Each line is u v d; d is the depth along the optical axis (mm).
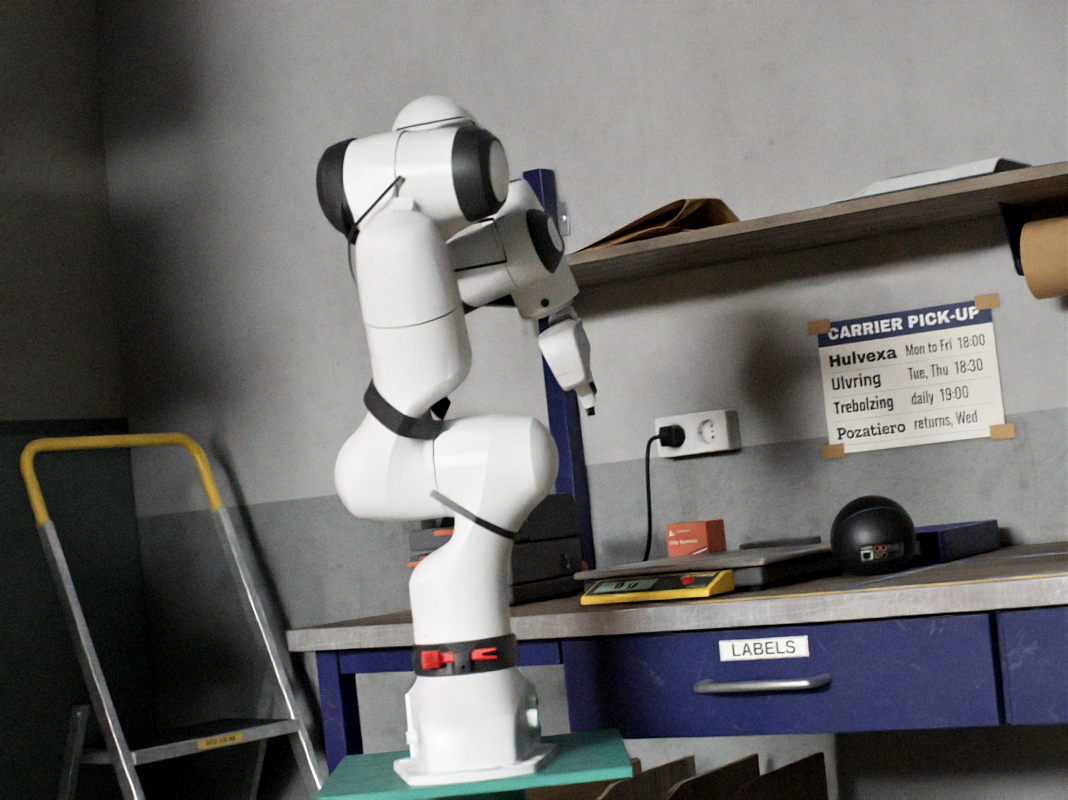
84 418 3799
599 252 2873
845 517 2466
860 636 2177
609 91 3224
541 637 2417
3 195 3683
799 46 3019
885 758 2945
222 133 3738
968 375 2858
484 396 3379
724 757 3109
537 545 2739
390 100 3494
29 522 3643
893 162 2929
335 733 2658
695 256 2953
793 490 3035
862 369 2959
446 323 2021
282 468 3653
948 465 2883
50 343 3745
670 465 3164
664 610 2313
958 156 2867
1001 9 2823
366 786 1989
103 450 3832
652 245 2820
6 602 3569
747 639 2261
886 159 2936
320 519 3600
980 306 2845
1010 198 2644
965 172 2554
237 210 3715
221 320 3742
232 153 3722
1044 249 2647
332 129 3574
